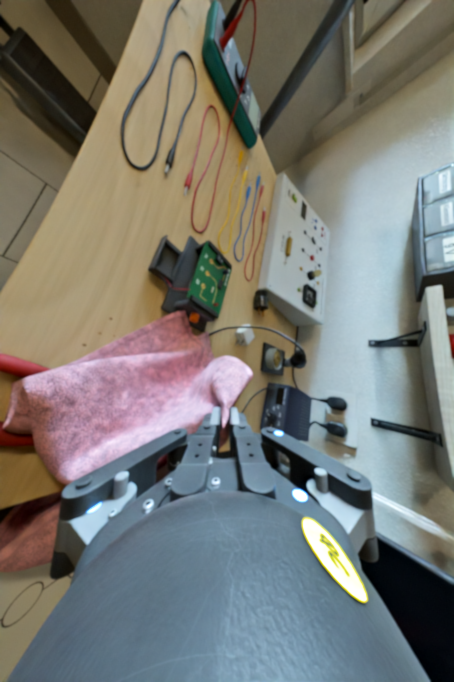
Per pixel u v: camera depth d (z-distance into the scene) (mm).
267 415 473
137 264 257
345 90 845
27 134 762
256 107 458
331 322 684
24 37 687
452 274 443
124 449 175
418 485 456
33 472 182
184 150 328
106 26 854
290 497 73
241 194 458
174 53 323
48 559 197
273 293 502
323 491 84
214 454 122
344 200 824
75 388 169
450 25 724
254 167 509
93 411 182
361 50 841
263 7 744
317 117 942
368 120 890
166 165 294
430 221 540
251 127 446
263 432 120
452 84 724
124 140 254
